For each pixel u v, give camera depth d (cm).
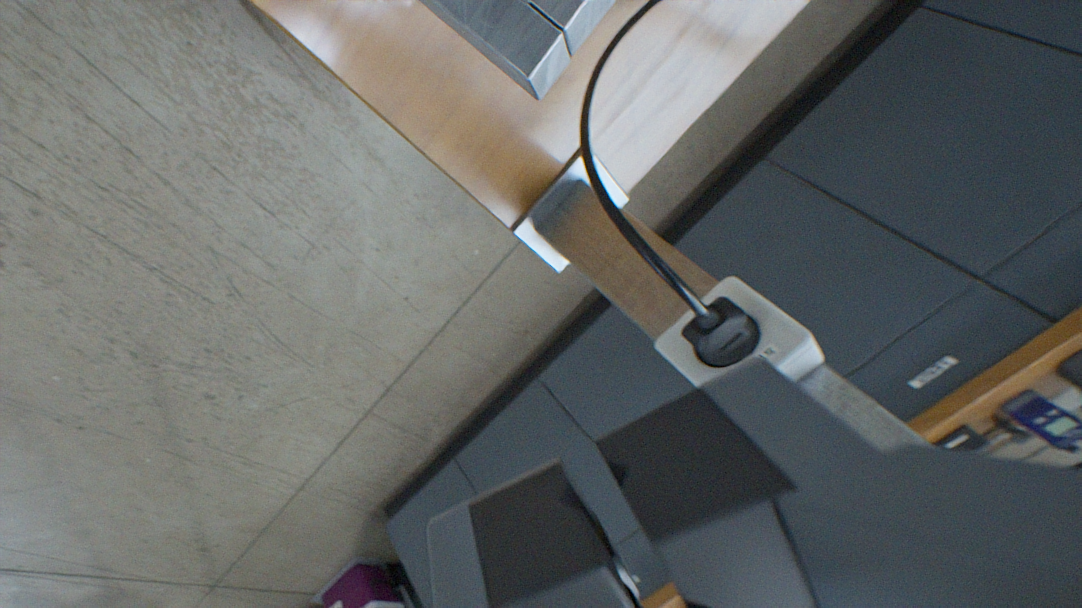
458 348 188.5
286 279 147.7
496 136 51.2
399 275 159.1
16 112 103.8
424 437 217.4
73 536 190.1
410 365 186.5
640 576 162.1
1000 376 118.7
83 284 130.6
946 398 123.7
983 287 124.4
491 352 195.5
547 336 199.5
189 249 133.2
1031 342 116.5
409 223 148.3
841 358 139.4
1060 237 117.9
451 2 17.7
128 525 195.6
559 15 16.6
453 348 187.6
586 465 178.9
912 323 131.4
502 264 169.0
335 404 187.6
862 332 137.5
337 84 118.7
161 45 104.0
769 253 154.3
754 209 158.9
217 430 177.9
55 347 139.4
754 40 53.2
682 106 55.6
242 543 226.7
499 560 5.1
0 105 102.3
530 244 60.8
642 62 50.9
